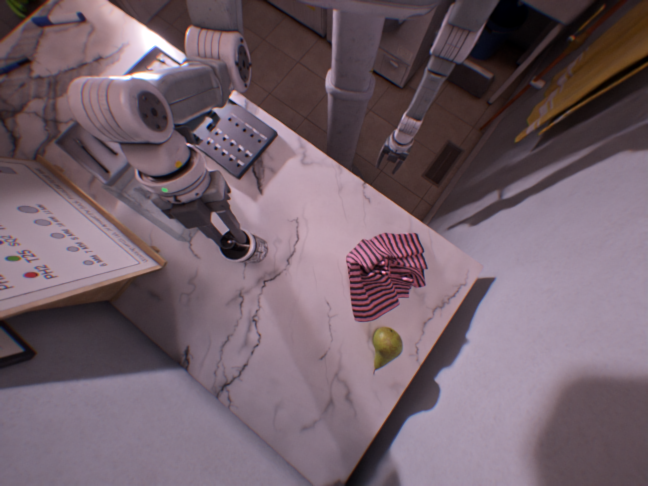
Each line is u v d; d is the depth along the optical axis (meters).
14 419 0.258
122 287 0.499
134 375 0.397
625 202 0.367
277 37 1.680
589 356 0.278
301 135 1.551
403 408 0.501
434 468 0.354
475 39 0.381
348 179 0.549
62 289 0.352
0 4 1.740
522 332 0.374
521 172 0.742
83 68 0.603
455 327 0.527
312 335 0.492
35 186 0.481
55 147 0.566
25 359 0.309
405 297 0.502
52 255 0.385
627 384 0.236
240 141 0.548
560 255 0.408
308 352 0.487
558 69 1.104
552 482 0.237
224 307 0.502
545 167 0.638
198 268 0.516
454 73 1.621
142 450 0.312
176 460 0.329
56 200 0.483
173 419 0.376
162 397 0.397
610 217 0.372
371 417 0.466
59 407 0.293
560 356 0.305
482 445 0.316
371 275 0.460
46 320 0.378
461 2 0.337
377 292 0.495
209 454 0.366
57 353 0.346
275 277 0.512
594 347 0.279
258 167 0.555
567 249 0.403
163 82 0.207
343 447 0.457
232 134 0.551
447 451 0.354
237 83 0.321
